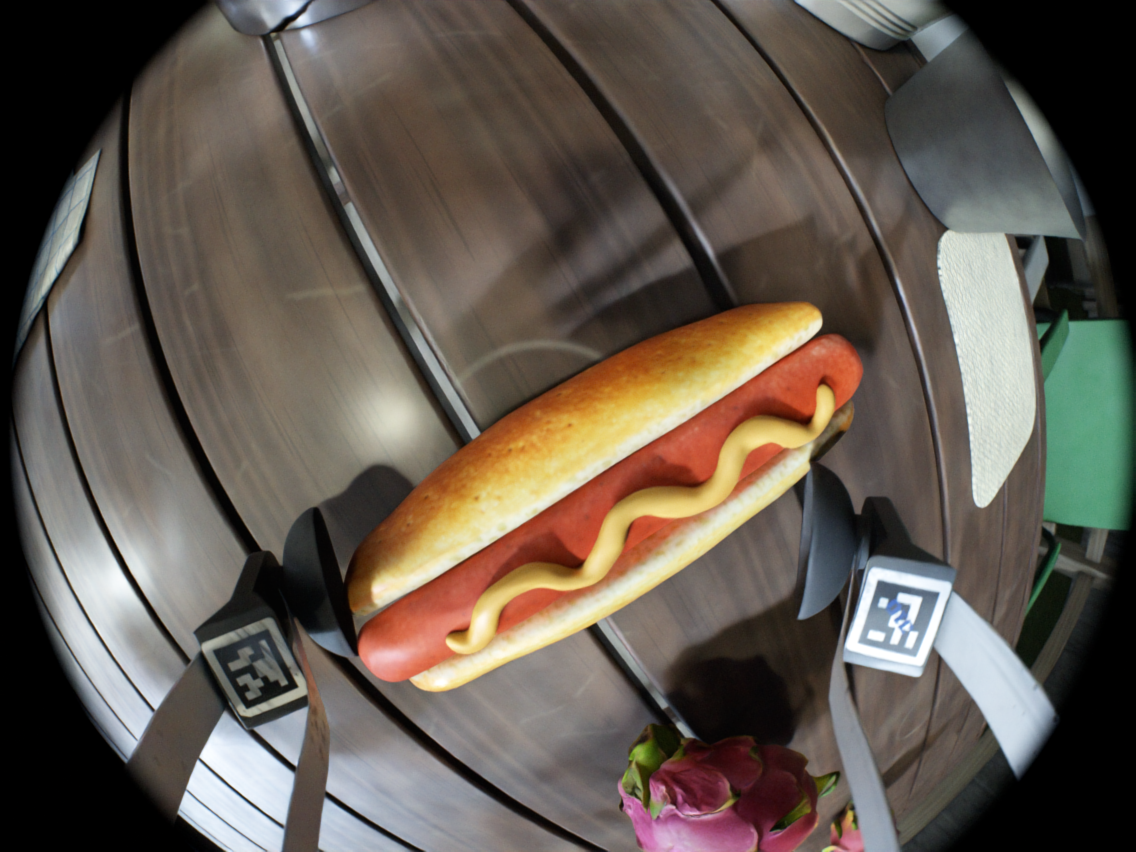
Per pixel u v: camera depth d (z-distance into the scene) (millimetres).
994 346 169
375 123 108
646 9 114
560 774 157
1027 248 354
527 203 121
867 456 158
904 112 121
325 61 97
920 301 154
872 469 159
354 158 109
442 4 100
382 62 103
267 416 116
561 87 116
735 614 156
